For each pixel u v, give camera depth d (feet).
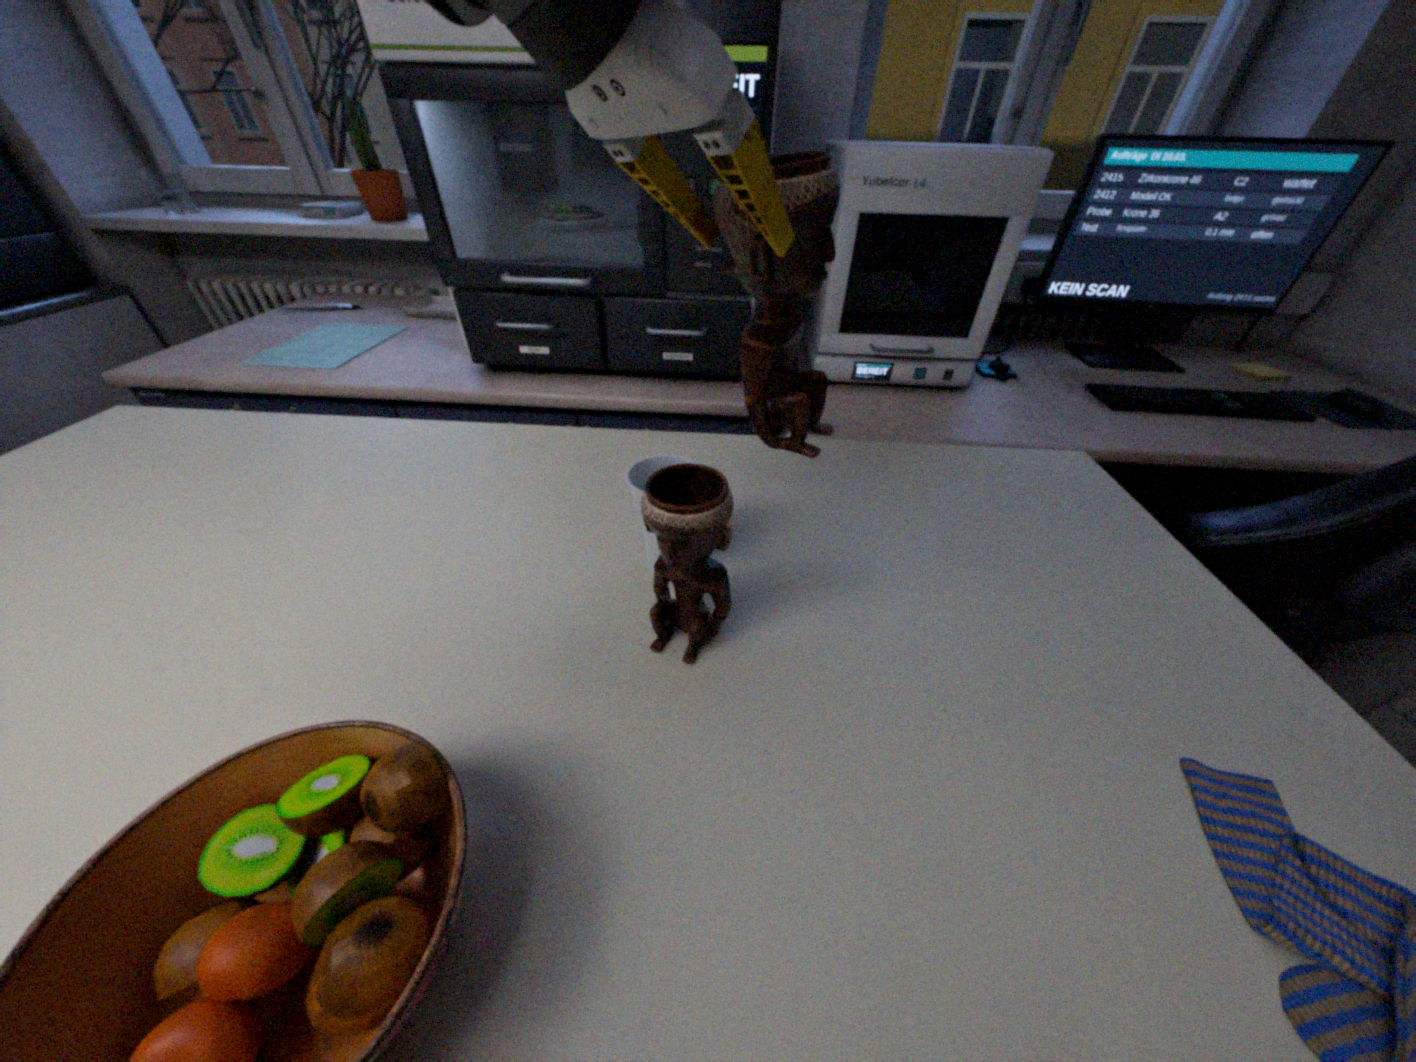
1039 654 1.807
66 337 4.789
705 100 0.717
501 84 2.472
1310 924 1.160
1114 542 2.321
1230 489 4.620
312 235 4.795
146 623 1.833
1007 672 1.743
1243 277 3.956
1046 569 2.165
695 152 2.594
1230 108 4.543
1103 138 3.556
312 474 2.626
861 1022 1.049
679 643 1.812
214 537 2.216
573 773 1.440
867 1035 1.034
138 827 1.021
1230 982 1.111
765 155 0.843
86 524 2.268
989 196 3.020
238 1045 0.862
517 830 1.321
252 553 2.140
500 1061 0.994
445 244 2.954
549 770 1.445
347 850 0.976
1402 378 3.984
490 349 3.347
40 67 4.523
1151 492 5.232
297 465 2.692
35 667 1.678
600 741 1.517
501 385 3.352
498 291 3.127
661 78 0.709
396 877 1.049
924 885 1.243
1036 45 4.349
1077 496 2.614
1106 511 2.513
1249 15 4.154
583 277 3.019
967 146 2.934
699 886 1.231
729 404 3.217
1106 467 5.704
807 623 1.899
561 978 1.093
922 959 1.131
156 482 2.539
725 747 1.510
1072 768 1.482
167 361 3.559
